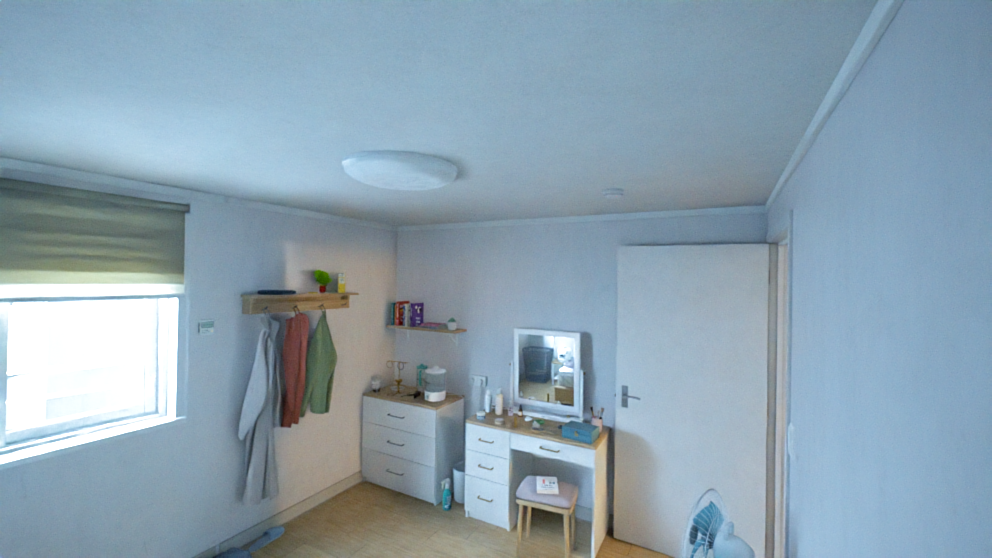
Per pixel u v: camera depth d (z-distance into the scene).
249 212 2.795
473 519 3.127
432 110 1.232
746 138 1.423
